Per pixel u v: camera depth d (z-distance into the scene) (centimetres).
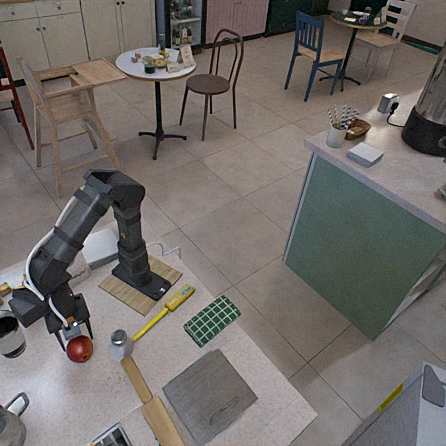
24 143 324.9
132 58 280.7
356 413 176.7
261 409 90.6
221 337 103.9
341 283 206.3
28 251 236.4
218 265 237.7
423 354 201.1
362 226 178.9
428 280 216.3
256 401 91.9
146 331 103.0
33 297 80.2
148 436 84.8
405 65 525.8
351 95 440.5
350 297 204.9
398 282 174.8
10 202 268.7
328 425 171.9
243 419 88.7
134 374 88.7
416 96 232.6
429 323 215.7
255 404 91.4
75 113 257.8
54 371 94.2
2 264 227.7
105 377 93.9
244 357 100.1
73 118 254.1
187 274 119.4
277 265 240.7
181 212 272.2
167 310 107.7
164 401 90.6
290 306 218.3
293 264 234.9
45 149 320.2
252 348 102.1
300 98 425.7
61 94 239.1
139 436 84.7
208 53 512.4
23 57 383.9
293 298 222.6
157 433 79.8
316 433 169.1
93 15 403.7
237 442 85.0
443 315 220.3
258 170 316.8
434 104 169.5
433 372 103.7
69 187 285.1
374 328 199.4
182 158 322.9
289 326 208.6
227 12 503.5
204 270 234.0
